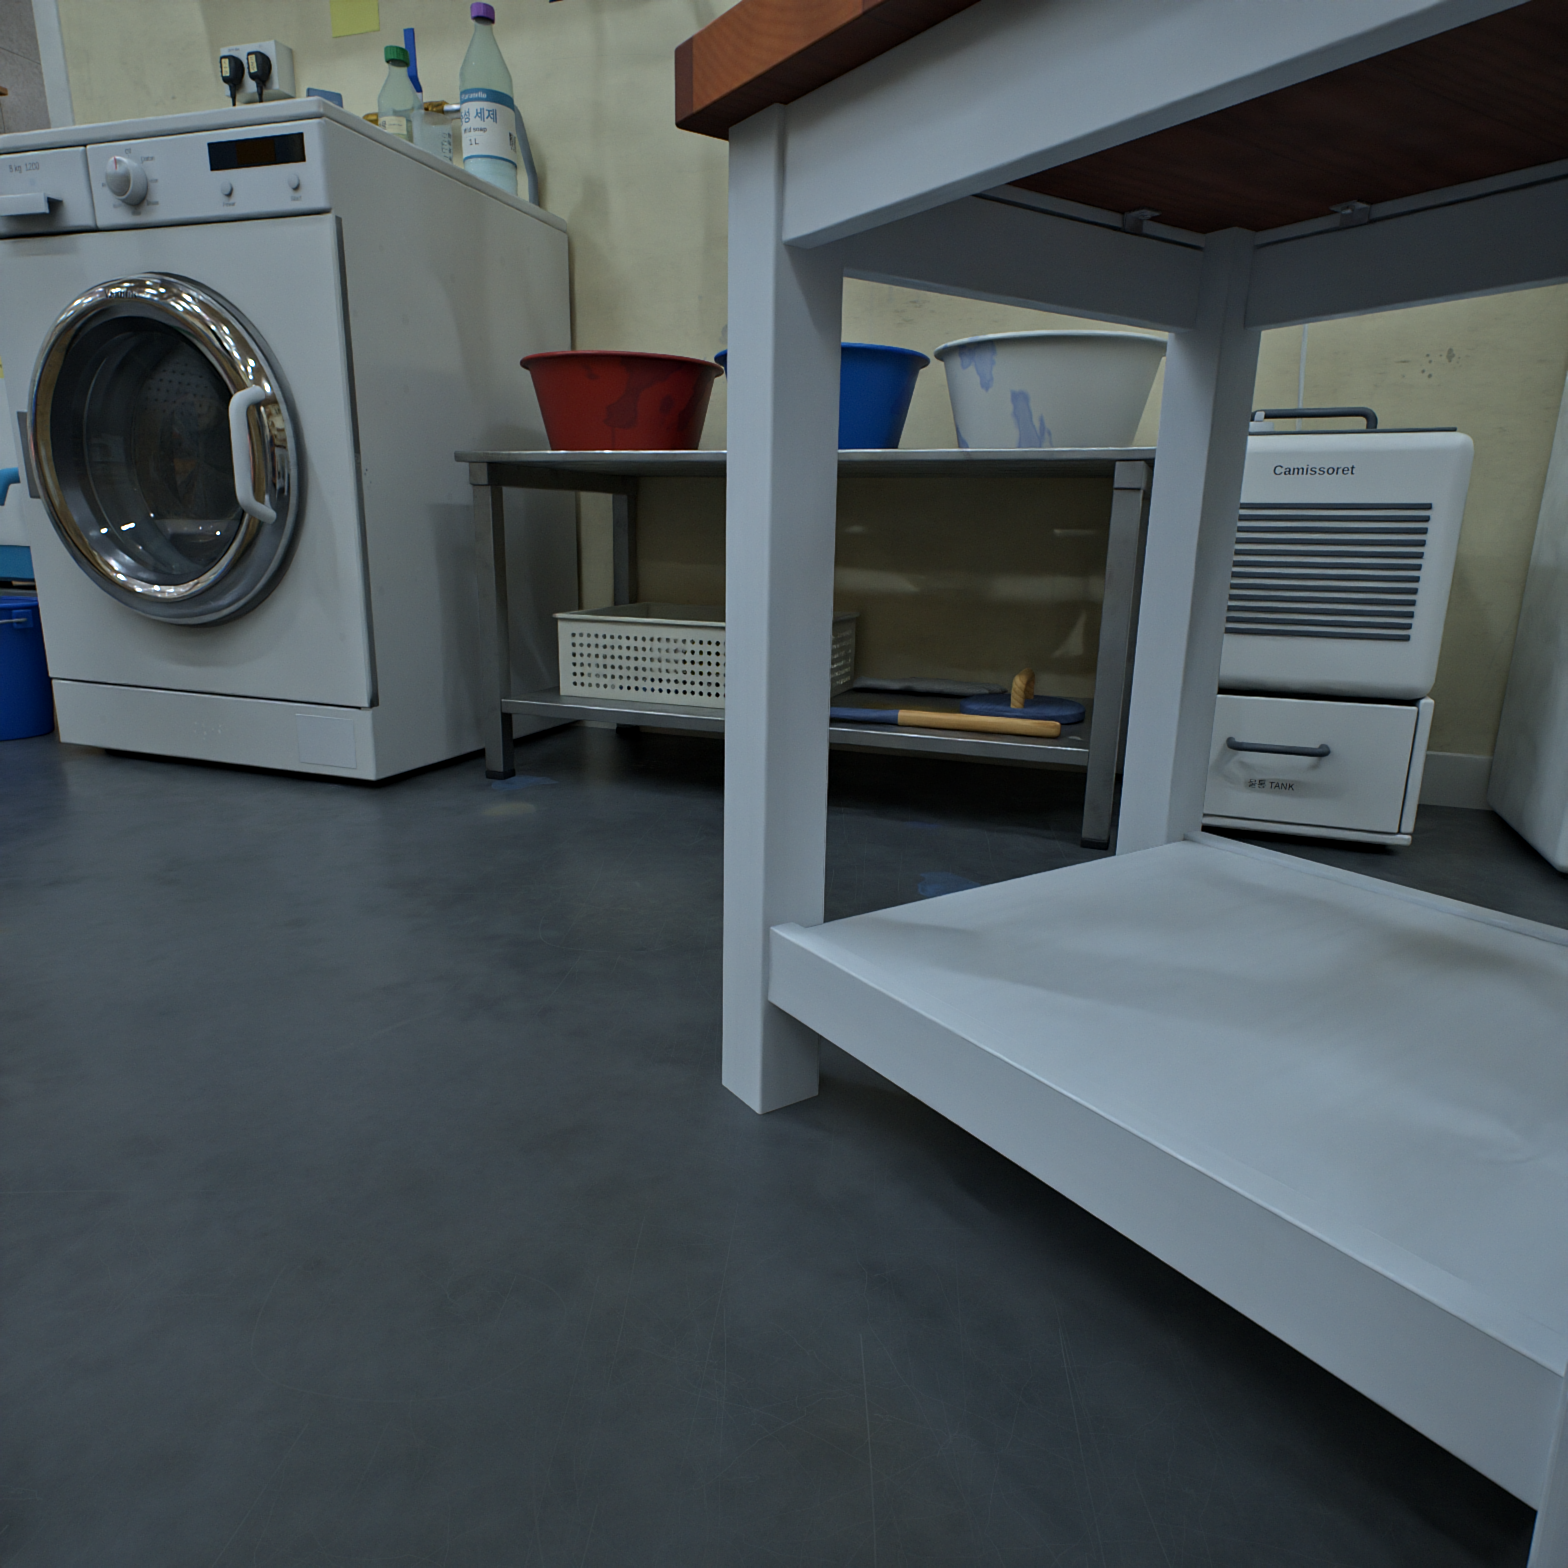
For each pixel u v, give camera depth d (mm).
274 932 994
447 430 1568
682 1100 718
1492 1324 351
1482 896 1158
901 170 502
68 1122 684
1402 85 538
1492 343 1415
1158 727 882
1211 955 657
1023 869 1216
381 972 911
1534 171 654
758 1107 702
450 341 1557
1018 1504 430
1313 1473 448
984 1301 539
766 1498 429
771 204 578
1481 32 483
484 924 1022
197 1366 492
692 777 1625
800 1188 626
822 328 607
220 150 1361
